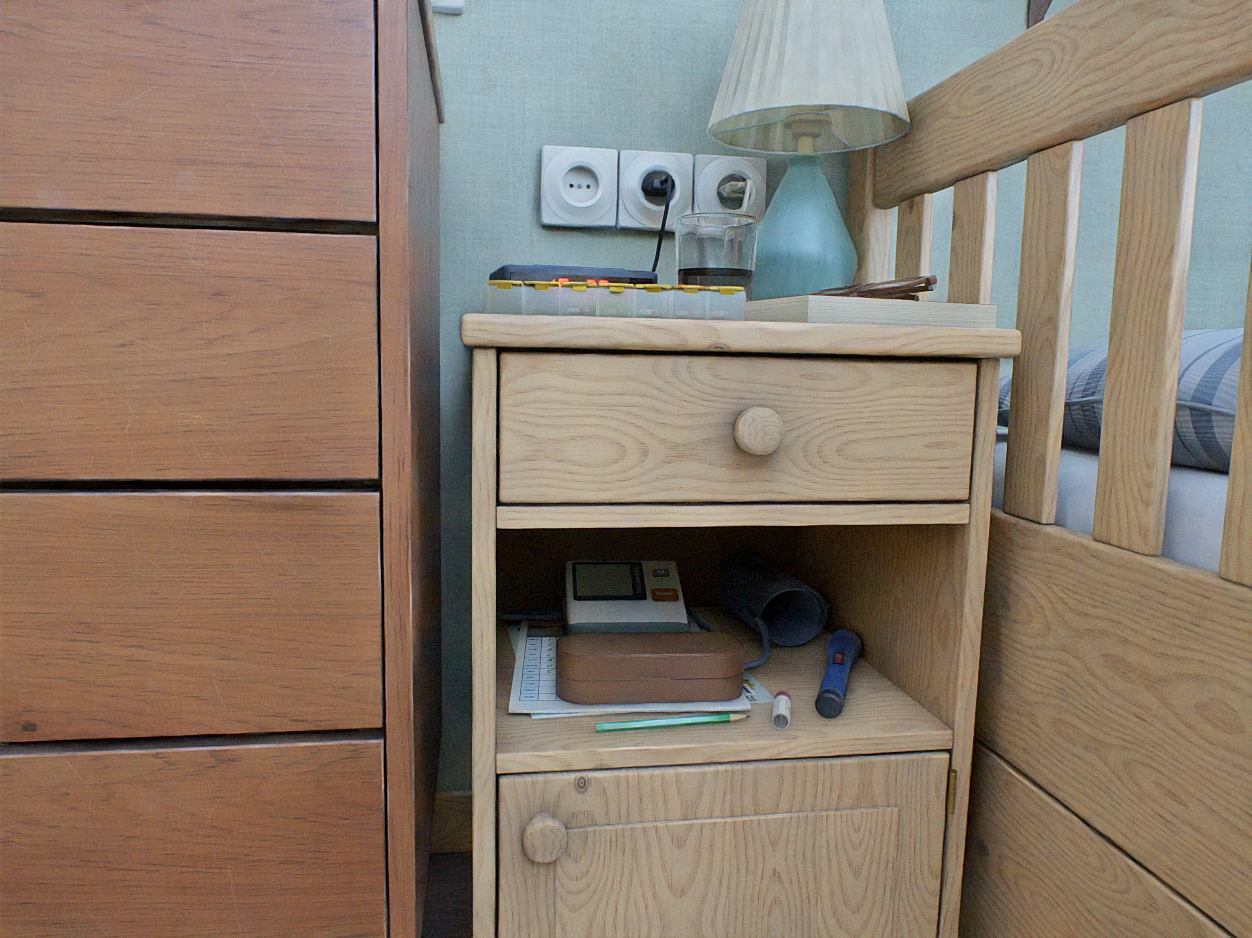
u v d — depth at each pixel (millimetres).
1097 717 611
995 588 733
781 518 660
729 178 995
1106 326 1111
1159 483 566
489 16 951
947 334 646
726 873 684
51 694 544
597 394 625
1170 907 544
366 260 542
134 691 552
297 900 585
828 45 789
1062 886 646
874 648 851
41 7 497
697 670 729
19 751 551
